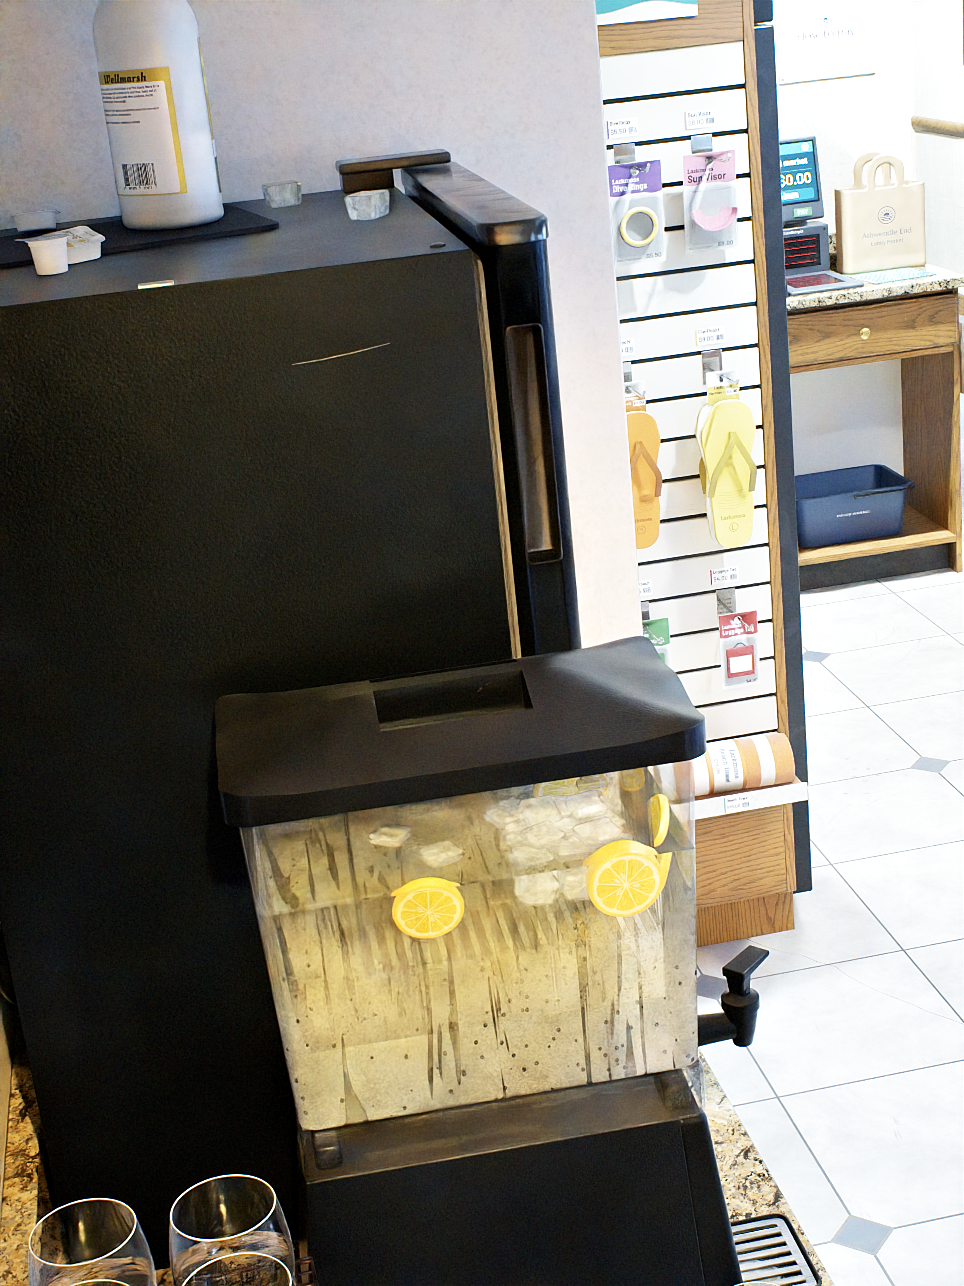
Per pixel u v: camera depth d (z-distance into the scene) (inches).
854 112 228.73
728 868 150.44
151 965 59.70
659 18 128.67
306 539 56.19
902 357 222.27
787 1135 128.45
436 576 57.23
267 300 53.81
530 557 58.13
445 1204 54.57
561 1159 54.77
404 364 55.04
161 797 57.99
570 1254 55.48
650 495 137.14
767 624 144.66
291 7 71.13
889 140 230.64
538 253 54.81
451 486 56.42
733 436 136.02
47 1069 60.23
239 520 55.67
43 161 71.13
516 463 56.68
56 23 69.73
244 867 59.17
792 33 224.16
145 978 59.80
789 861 151.31
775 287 138.76
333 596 56.88
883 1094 131.81
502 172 74.53
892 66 227.88
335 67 72.10
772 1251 61.05
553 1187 54.93
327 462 55.57
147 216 63.64
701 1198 55.67
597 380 77.90
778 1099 132.46
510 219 54.63
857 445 241.71
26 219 66.36
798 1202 121.65
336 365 54.72
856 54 226.39
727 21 129.81
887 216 224.77
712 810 141.38
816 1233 118.63
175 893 59.06
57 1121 60.87
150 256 59.26
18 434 53.83
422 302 54.56
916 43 377.80
